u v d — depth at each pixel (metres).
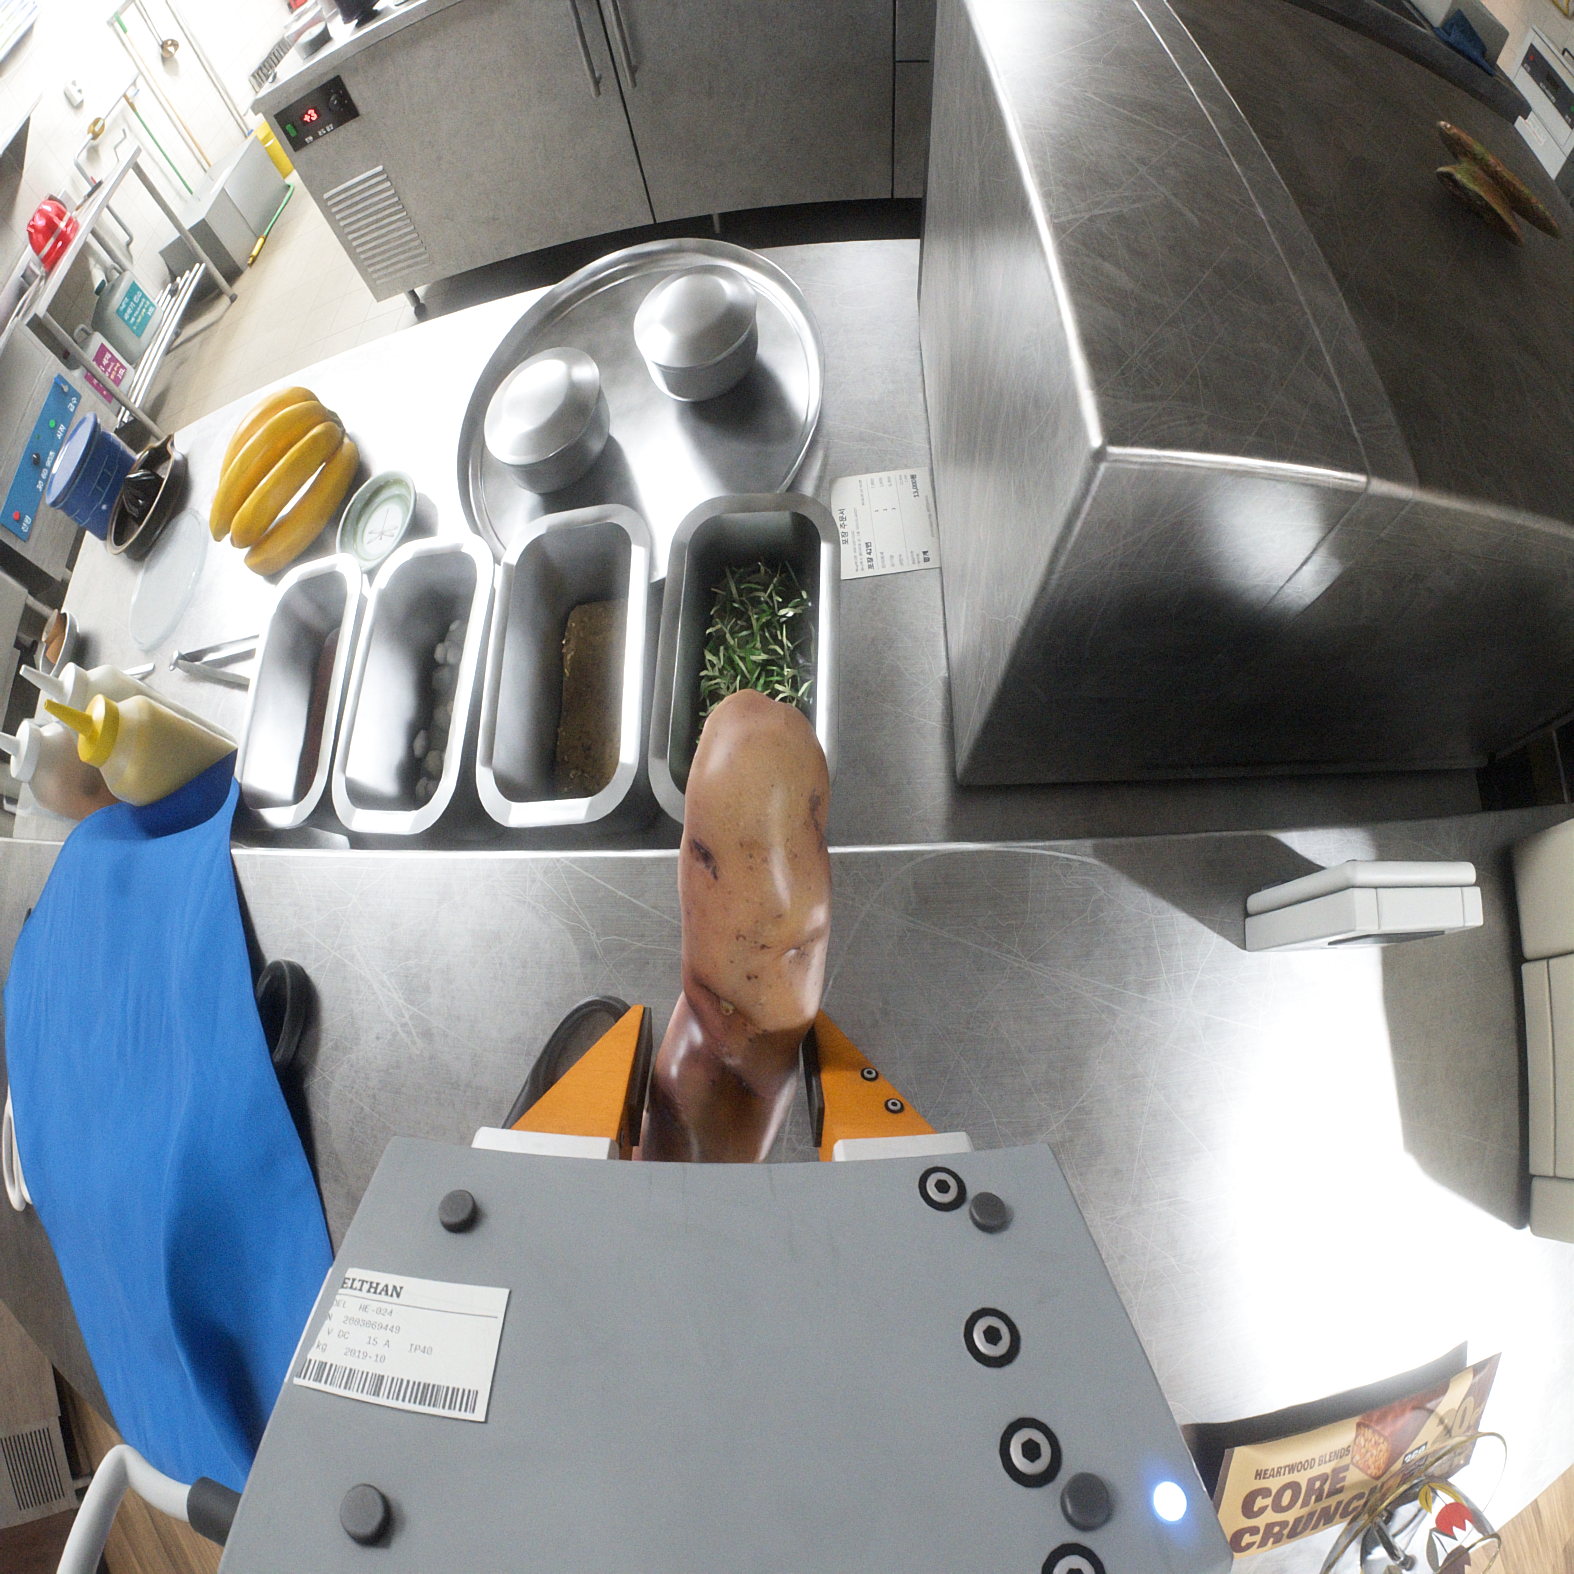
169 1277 0.210
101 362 1.531
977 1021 0.257
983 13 0.220
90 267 1.533
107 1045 0.280
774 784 0.128
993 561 0.286
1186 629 0.233
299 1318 0.238
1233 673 0.265
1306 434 0.153
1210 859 0.263
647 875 0.282
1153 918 0.260
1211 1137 0.236
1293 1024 0.242
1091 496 0.170
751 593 0.405
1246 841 0.263
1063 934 0.262
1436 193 0.186
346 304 1.919
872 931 0.269
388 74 1.079
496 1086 0.264
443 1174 0.089
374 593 0.395
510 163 1.377
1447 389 0.156
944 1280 0.085
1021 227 0.198
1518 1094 0.216
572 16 1.038
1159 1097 0.242
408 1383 0.060
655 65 1.211
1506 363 0.159
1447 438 0.151
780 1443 0.064
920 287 0.492
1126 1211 0.233
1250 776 0.418
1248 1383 0.207
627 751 0.350
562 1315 0.074
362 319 1.875
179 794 0.364
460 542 0.397
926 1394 0.070
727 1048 0.145
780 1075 0.152
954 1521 0.056
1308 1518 0.171
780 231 1.745
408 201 1.409
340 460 0.529
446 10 0.989
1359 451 0.151
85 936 0.300
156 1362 0.226
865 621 0.468
